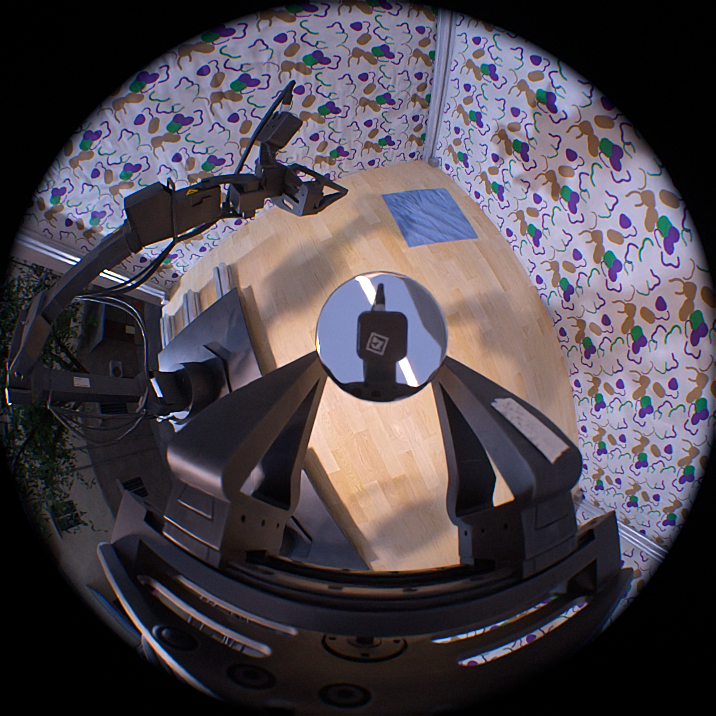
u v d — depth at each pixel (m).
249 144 0.120
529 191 0.230
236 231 0.487
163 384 0.287
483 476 0.058
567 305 0.299
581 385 0.315
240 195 0.154
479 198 0.391
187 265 0.481
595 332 0.235
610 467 0.194
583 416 0.317
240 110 0.138
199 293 0.485
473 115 0.175
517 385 0.381
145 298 0.916
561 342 0.360
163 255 0.146
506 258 0.399
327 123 0.256
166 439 4.898
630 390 0.151
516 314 0.390
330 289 0.439
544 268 0.323
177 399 0.299
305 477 0.373
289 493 0.062
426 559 0.370
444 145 0.337
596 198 0.092
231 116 0.143
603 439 0.236
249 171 0.314
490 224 0.408
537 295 0.384
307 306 0.442
